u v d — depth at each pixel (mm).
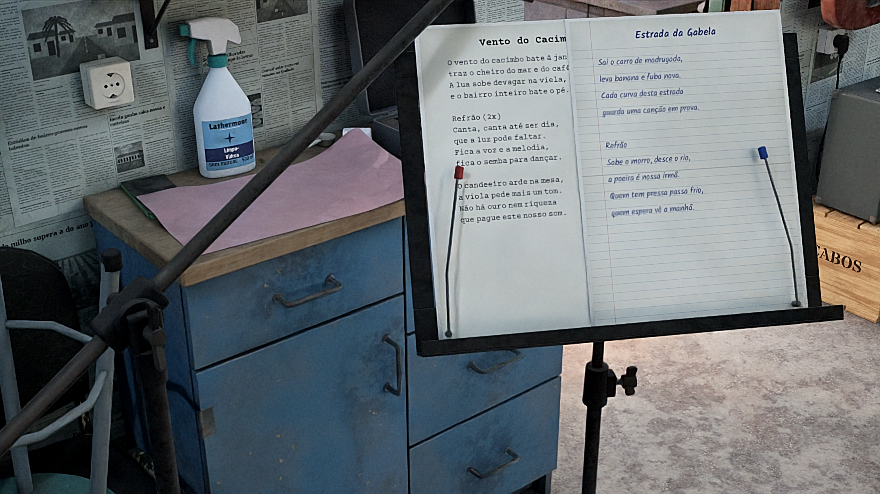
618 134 1040
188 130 1823
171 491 932
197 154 1849
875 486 2334
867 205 2901
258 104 1893
